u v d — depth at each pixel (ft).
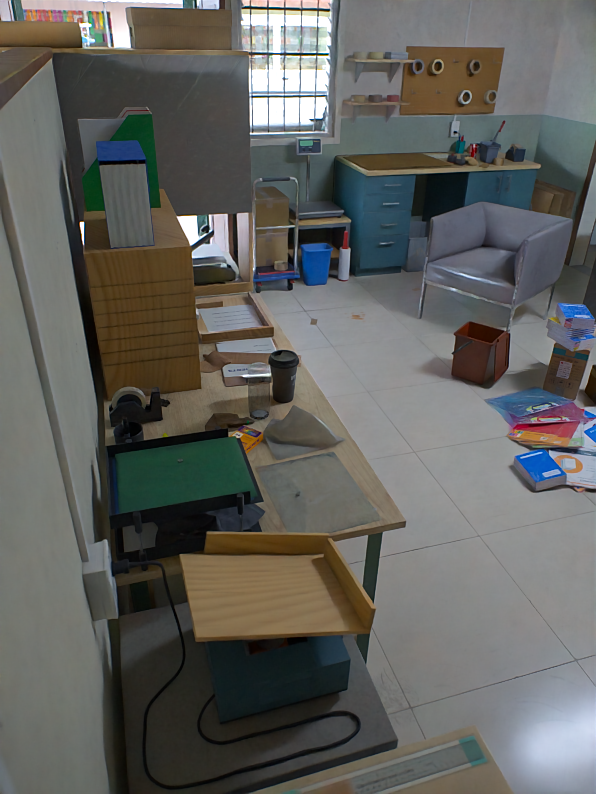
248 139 7.975
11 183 2.655
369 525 4.835
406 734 5.855
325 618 3.590
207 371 6.938
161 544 4.495
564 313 10.670
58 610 2.352
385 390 11.458
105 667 3.713
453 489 9.009
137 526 4.165
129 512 4.145
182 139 7.748
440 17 15.854
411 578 7.527
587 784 5.494
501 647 6.704
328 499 5.094
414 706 6.100
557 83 17.312
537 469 9.125
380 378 11.851
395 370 12.142
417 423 10.511
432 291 15.882
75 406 4.085
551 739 5.839
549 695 6.227
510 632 6.874
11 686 1.528
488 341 11.922
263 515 4.912
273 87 37.093
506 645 6.727
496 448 9.920
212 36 7.310
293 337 13.358
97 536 4.369
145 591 4.642
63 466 2.947
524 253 11.998
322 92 37.917
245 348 7.446
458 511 8.597
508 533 8.237
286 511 4.958
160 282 5.888
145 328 6.081
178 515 4.281
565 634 6.865
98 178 6.659
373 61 15.305
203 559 3.960
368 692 3.895
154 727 3.676
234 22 14.552
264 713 3.763
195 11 7.119
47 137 4.812
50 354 3.168
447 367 12.290
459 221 13.503
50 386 2.722
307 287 15.965
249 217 8.513
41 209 3.684
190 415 6.158
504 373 12.117
